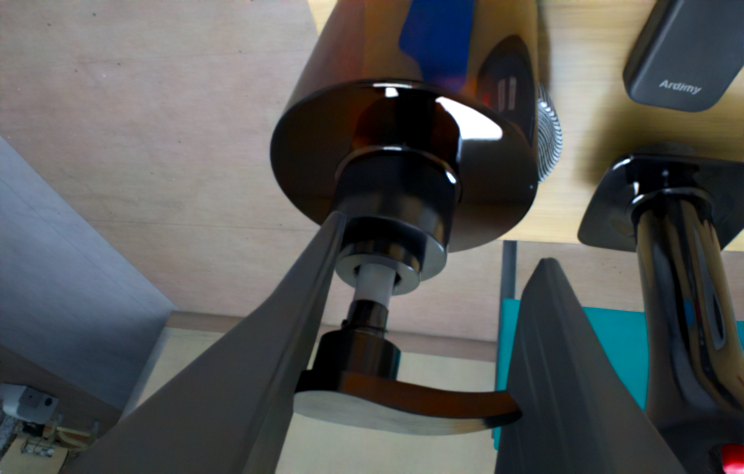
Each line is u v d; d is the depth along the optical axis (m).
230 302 2.489
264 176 1.590
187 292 2.481
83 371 4.415
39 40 1.283
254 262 2.091
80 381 4.819
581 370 0.077
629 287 1.728
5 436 5.693
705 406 0.194
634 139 0.301
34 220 2.147
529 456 0.086
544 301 0.093
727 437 0.181
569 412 0.076
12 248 2.450
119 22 1.194
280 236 1.878
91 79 1.372
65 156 1.703
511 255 0.758
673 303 0.239
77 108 1.484
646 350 0.648
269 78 1.255
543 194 0.355
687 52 0.227
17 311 3.324
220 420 0.060
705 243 0.253
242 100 1.335
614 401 0.073
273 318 0.074
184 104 1.388
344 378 0.086
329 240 0.090
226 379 0.064
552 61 0.268
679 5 0.210
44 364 4.537
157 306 2.716
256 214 1.783
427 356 2.312
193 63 1.261
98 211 1.974
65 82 1.399
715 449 0.189
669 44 0.226
